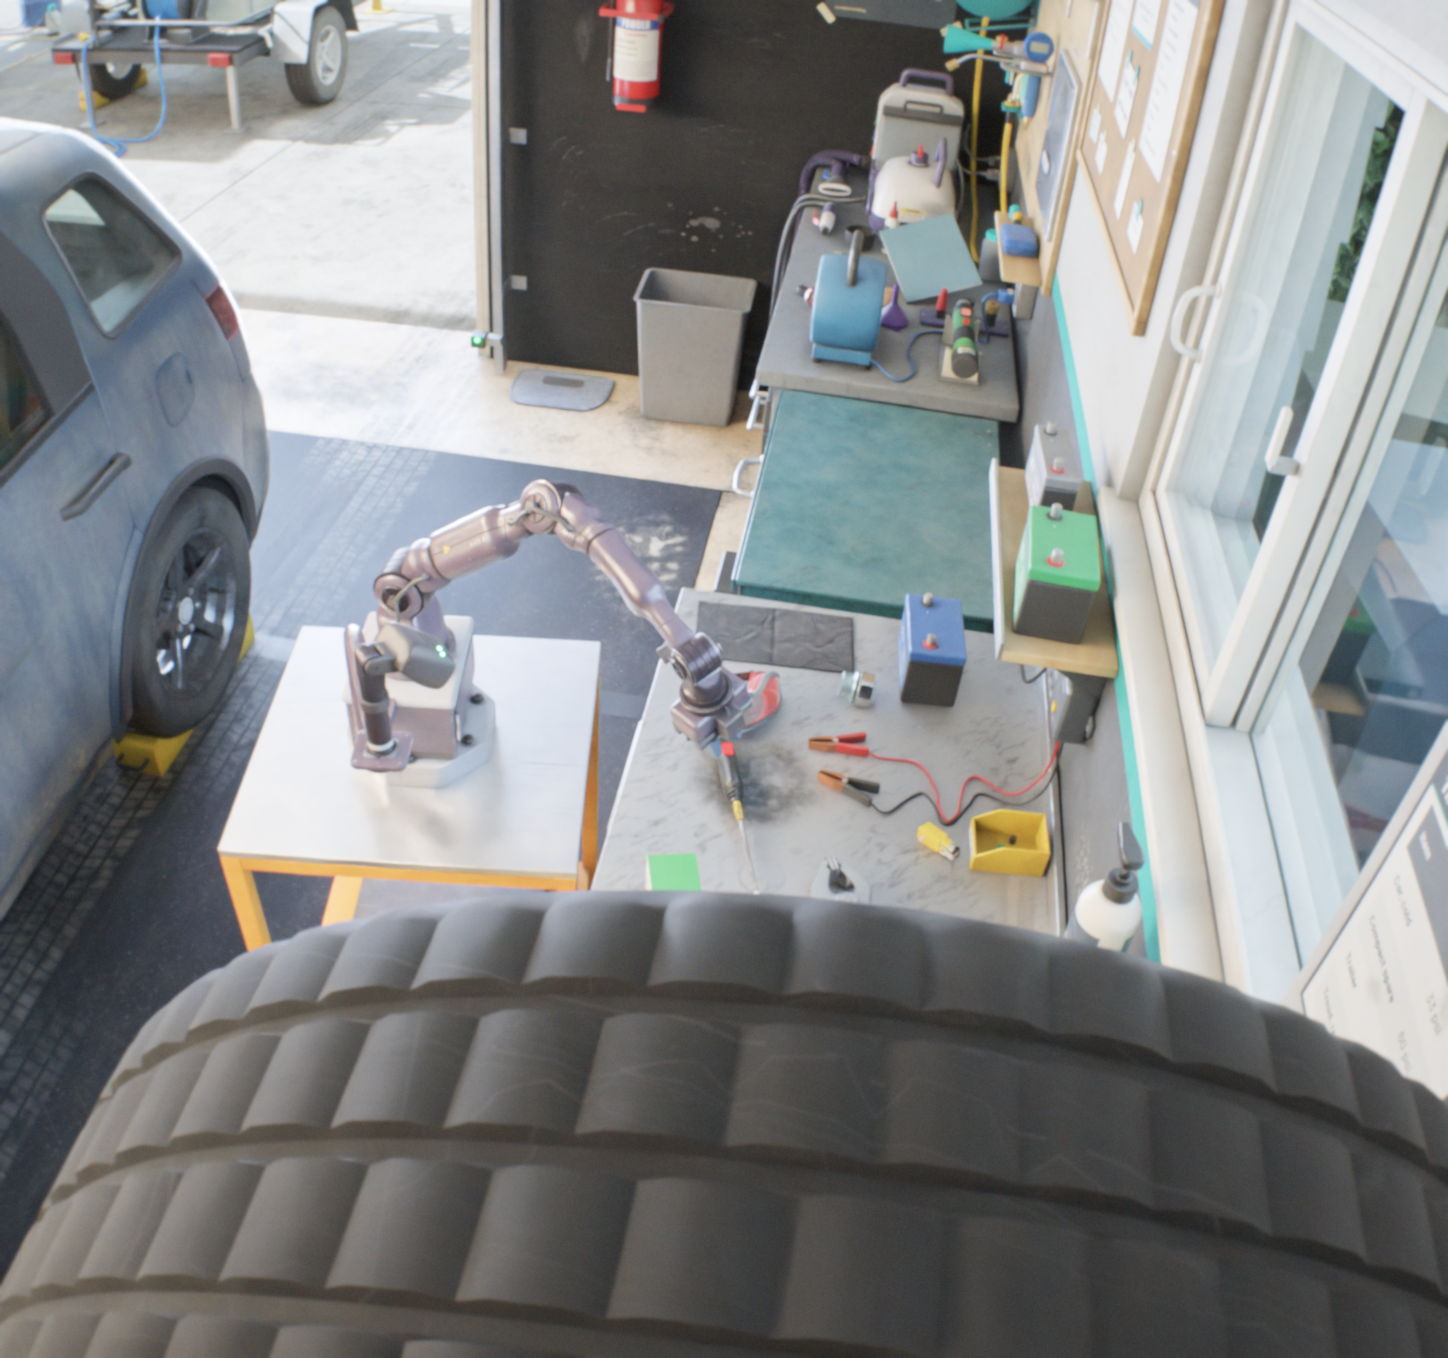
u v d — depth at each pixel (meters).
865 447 2.586
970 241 3.525
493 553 1.715
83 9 6.795
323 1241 0.277
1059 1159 0.278
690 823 1.745
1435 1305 0.290
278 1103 0.319
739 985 0.315
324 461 4.033
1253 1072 0.313
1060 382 2.315
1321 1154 0.300
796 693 1.976
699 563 3.732
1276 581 1.174
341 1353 0.249
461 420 4.302
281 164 6.353
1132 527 1.647
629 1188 0.274
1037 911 1.661
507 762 2.010
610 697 3.243
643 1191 0.273
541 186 4.230
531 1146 0.289
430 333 4.819
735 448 4.278
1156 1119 0.295
